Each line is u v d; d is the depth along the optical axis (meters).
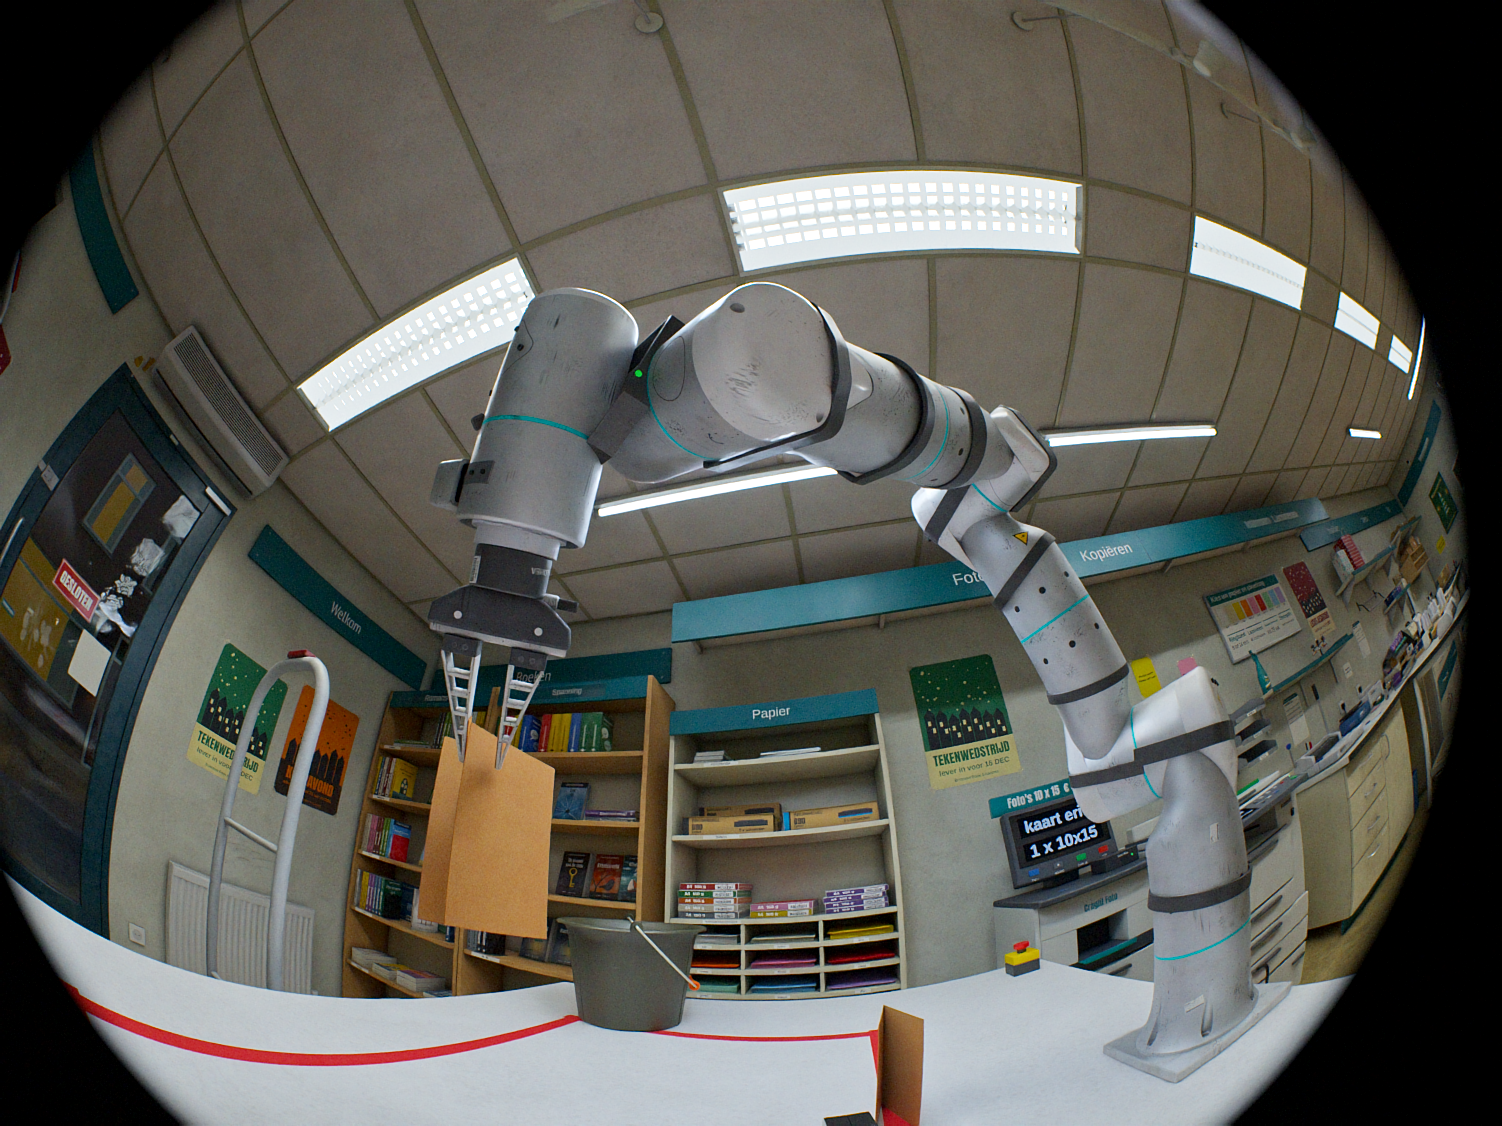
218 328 1.051
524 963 1.387
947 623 2.158
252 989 0.247
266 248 0.883
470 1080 0.293
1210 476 1.628
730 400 0.253
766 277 1.238
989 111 0.697
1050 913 0.929
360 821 1.878
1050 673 0.439
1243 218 0.525
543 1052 0.450
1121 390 1.376
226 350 1.145
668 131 0.874
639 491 1.936
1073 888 0.941
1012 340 1.314
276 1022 0.207
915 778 1.772
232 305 1.001
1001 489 0.471
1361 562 0.917
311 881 1.447
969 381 1.472
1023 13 0.345
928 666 2.057
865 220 1.107
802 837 1.543
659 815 1.807
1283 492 1.566
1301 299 0.586
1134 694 1.613
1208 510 1.831
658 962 0.713
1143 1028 0.166
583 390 0.307
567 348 0.300
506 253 1.132
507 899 0.271
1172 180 0.607
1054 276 1.086
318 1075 0.153
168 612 1.079
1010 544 0.475
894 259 1.150
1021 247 1.035
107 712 0.669
